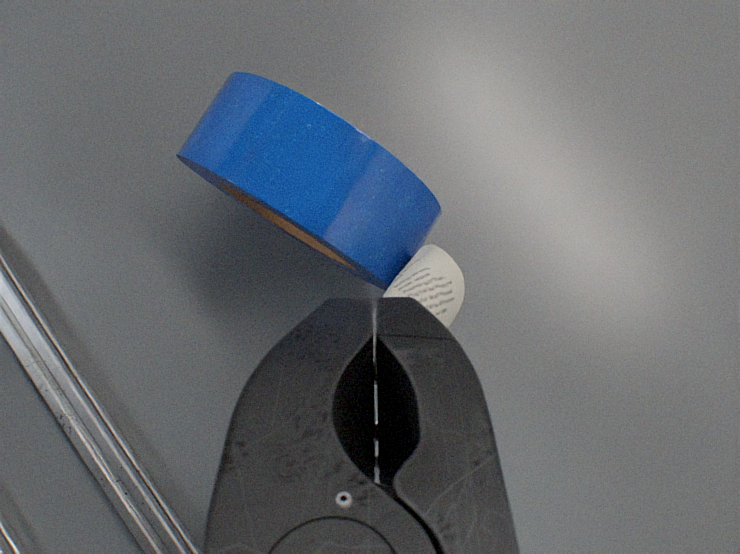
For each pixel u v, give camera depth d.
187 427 0.365
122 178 0.385
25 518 0.362
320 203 0.248
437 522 0.117
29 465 0.365
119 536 0.359
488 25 0.388
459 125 0.381
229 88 0.271
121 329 0.373
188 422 0.365
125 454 0.356
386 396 0.176
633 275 0.367
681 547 0.347
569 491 0.353
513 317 0.366
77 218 0.383
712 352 0.360
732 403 0.356
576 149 0.377
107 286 0.377
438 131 0.381
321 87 0.387
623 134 0.377
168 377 0.369
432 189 0.377
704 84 0.379
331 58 0.389
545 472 0.355
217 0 0.397
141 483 0.346
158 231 0.380
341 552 0.112
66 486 0.363
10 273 0.372
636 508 0.351
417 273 0.242
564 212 0.373
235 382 0.367
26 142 0.390
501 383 0.362
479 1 0.391
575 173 0.375
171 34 0.395
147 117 0.389
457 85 0.384
